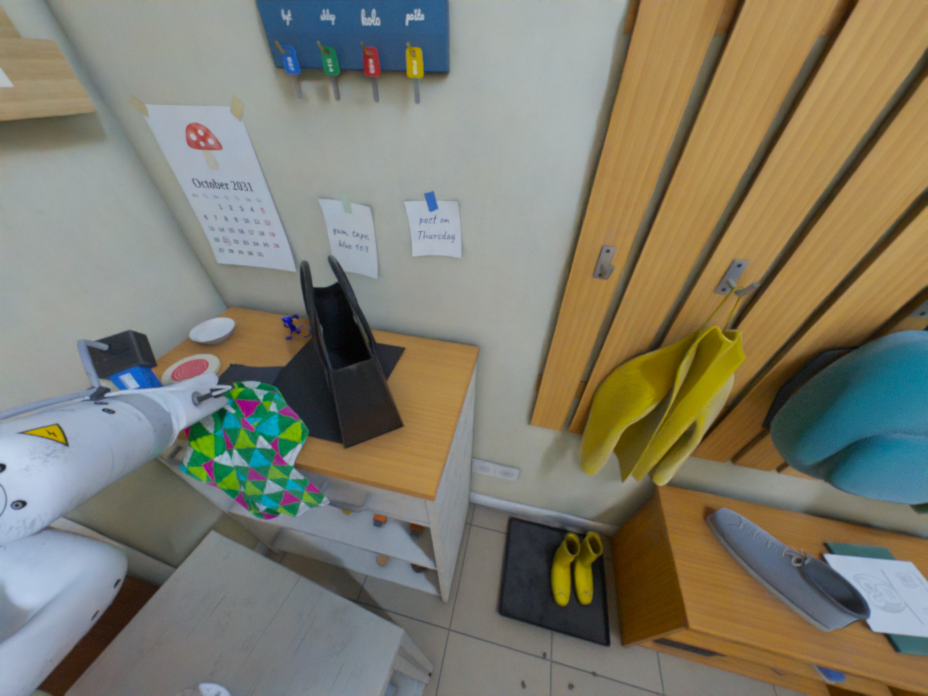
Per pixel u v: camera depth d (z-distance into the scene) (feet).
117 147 1.972
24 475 0.625
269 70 1.592
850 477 1.619
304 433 1.772
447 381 2.159
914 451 1.475
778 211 1.460
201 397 1.149
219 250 2.402
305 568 3.778
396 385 2.123
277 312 2.767
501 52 1.359
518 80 1.406
